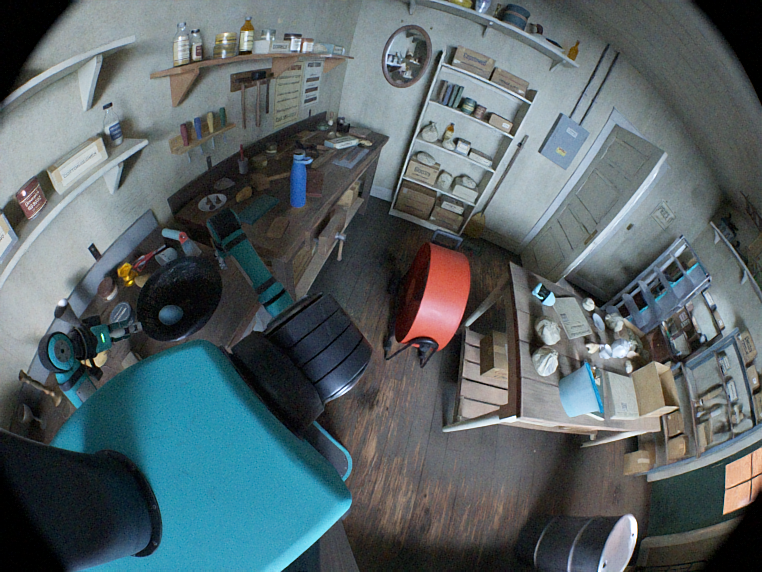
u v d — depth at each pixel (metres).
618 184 1.326
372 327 1.755
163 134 0.580
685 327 1.489
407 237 2.466
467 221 2.447
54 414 0.211
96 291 0.494
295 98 1.313
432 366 1.677
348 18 1.183
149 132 0.510
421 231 2.590
